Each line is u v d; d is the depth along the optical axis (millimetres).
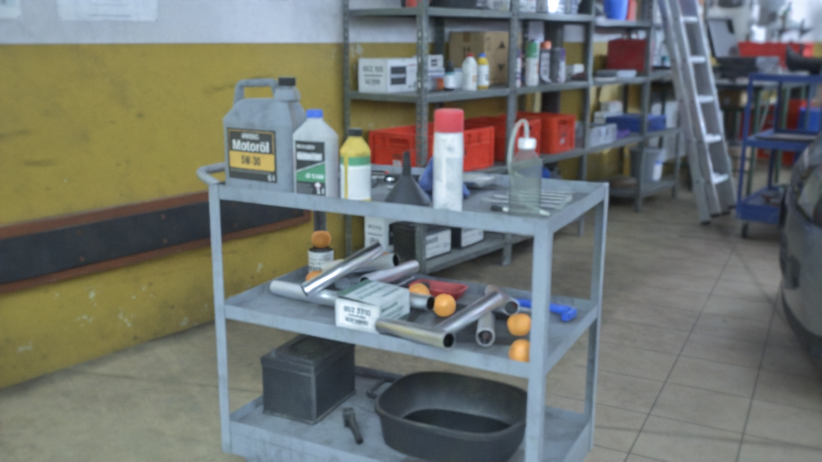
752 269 4520
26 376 3027
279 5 3715
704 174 5523
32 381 3017
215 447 2540
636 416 2759
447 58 4762
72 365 3165
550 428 2246
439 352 1867
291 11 3776
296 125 1999
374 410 2129
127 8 3127
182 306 3536
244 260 3773
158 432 2634
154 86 3271
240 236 3668
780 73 4906
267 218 3763
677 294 4073
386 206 1855
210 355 3270
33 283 2944
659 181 6467
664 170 7642
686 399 2891
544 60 4953
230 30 3522
